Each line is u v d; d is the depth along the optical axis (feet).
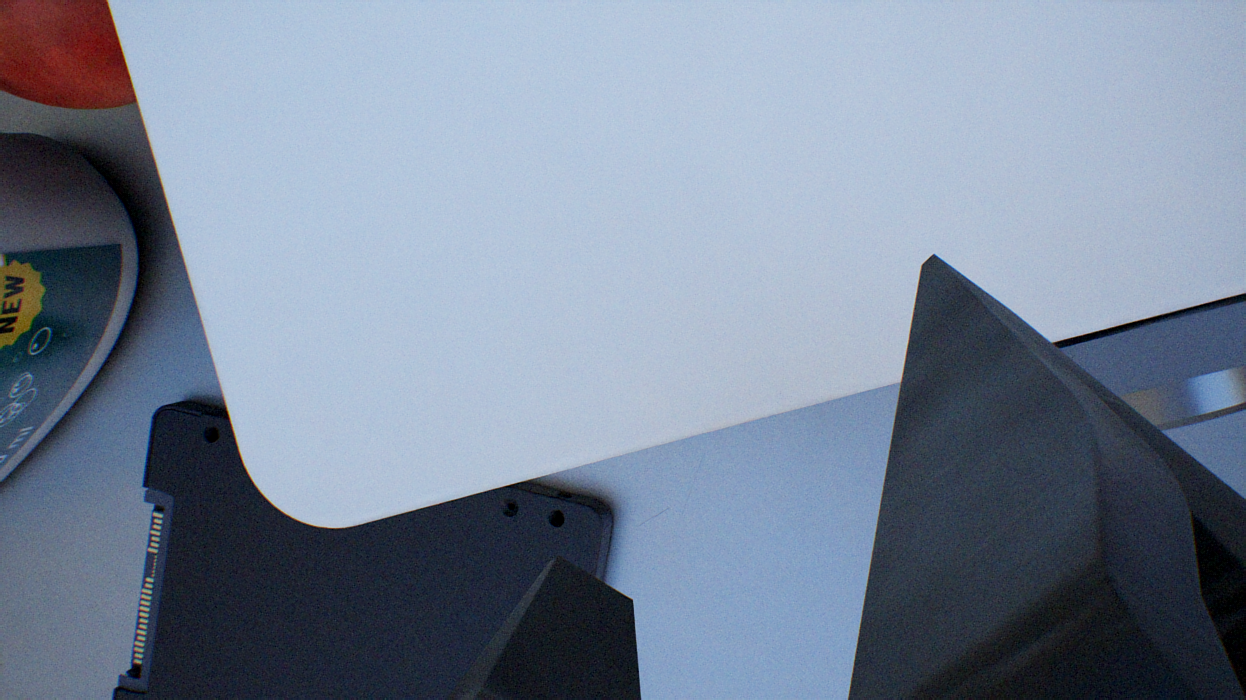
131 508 1.399
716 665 1.274
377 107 0.736
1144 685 0.321
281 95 0.748
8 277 1.220
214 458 1.348
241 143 0.755
